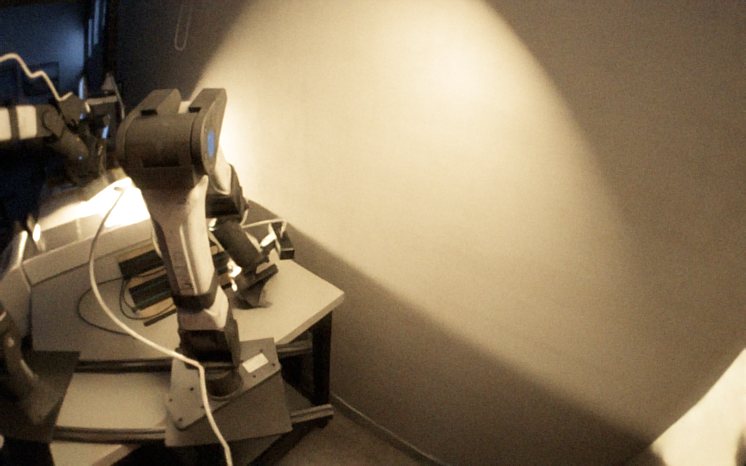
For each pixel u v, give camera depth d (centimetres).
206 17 84.3
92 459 21.6
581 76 35.1
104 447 24.1
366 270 74.7
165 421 32.8
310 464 85.7
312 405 92.0
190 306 29.3
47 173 107.5
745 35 14.8
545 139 41.9
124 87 184.1
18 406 18.9
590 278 43.5
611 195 37.9
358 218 70.7
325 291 69.2
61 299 45.0
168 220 24.2
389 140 59.1
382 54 53.3
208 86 94.4
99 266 59.4
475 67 44.5
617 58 30.6
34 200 222.0
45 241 50.9
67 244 52.8
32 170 318.0
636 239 36.9
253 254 54.7
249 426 33.8
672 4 21.5
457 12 42.3
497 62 42.1
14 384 19.3
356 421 104.9
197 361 34.1
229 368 34.6
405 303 70.6
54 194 92.0
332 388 107.8
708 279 29.3
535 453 60.5
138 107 21.8
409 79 52.1
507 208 49.5
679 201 30.8
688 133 27.1
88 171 44.2
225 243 49.9
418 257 64.1
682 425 32.6
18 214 186.2
